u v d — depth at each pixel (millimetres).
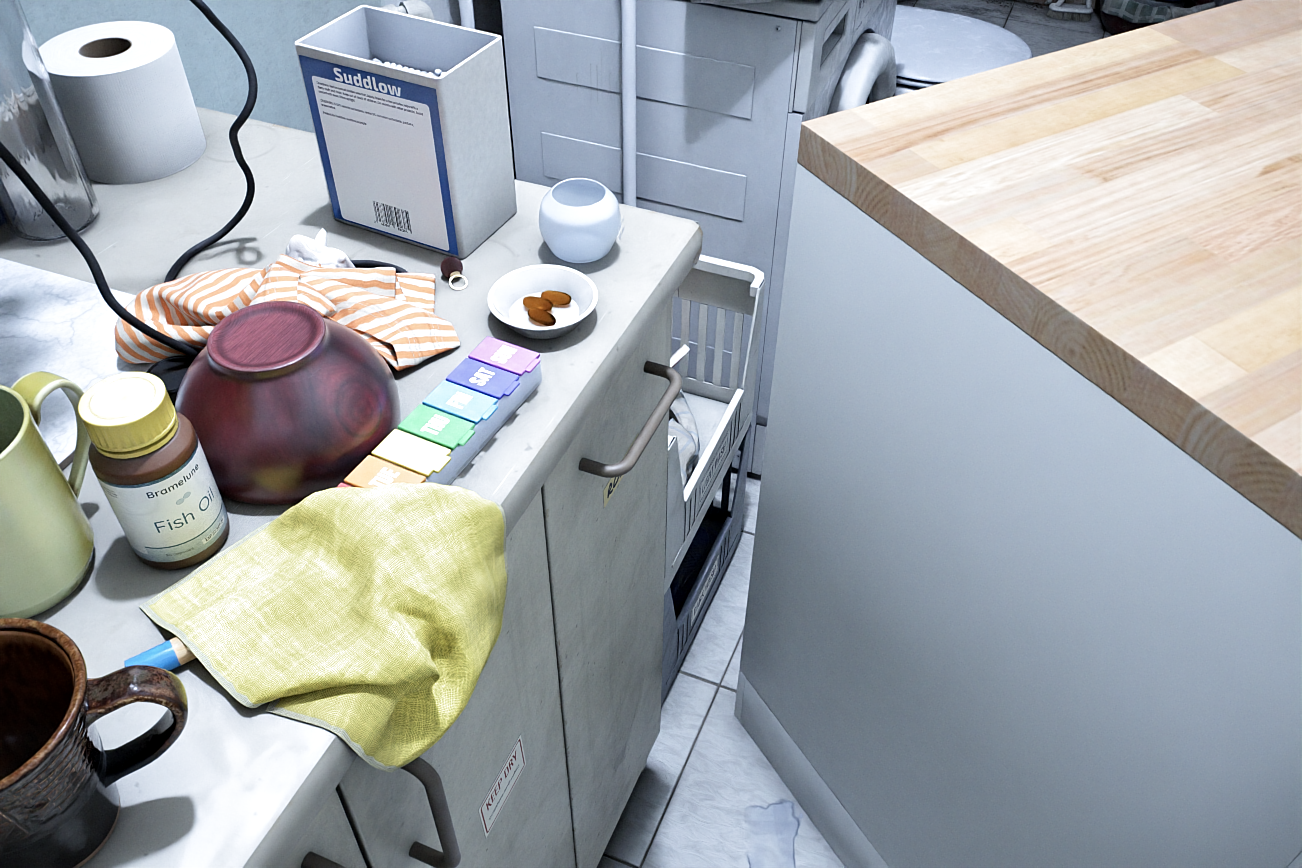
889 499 988
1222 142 891
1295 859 704
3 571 545
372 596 564
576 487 823
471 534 623
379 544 581
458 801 769
